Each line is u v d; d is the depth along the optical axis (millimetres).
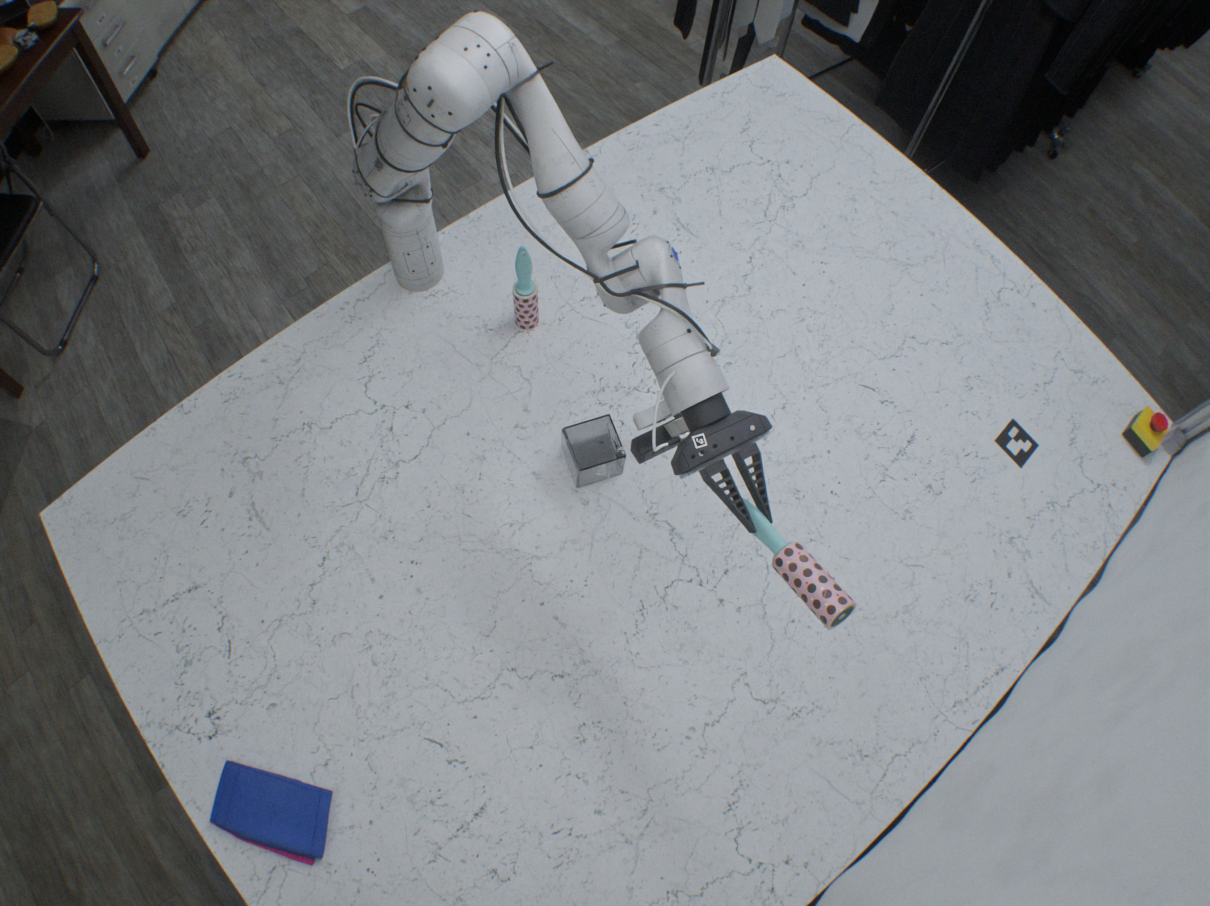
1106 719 751
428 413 1226
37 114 2613
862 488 1215
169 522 1125
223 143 2594
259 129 2625
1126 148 2931
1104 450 1272
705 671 1087
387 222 1141
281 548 1122
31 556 1921
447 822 980
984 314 1374
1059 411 1299
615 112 2715
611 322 1313
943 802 938
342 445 1196
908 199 1480
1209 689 613
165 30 2749
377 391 1237
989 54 1807
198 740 994
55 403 2127
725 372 1286
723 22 1858
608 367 1277
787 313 1342
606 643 1096
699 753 1039
